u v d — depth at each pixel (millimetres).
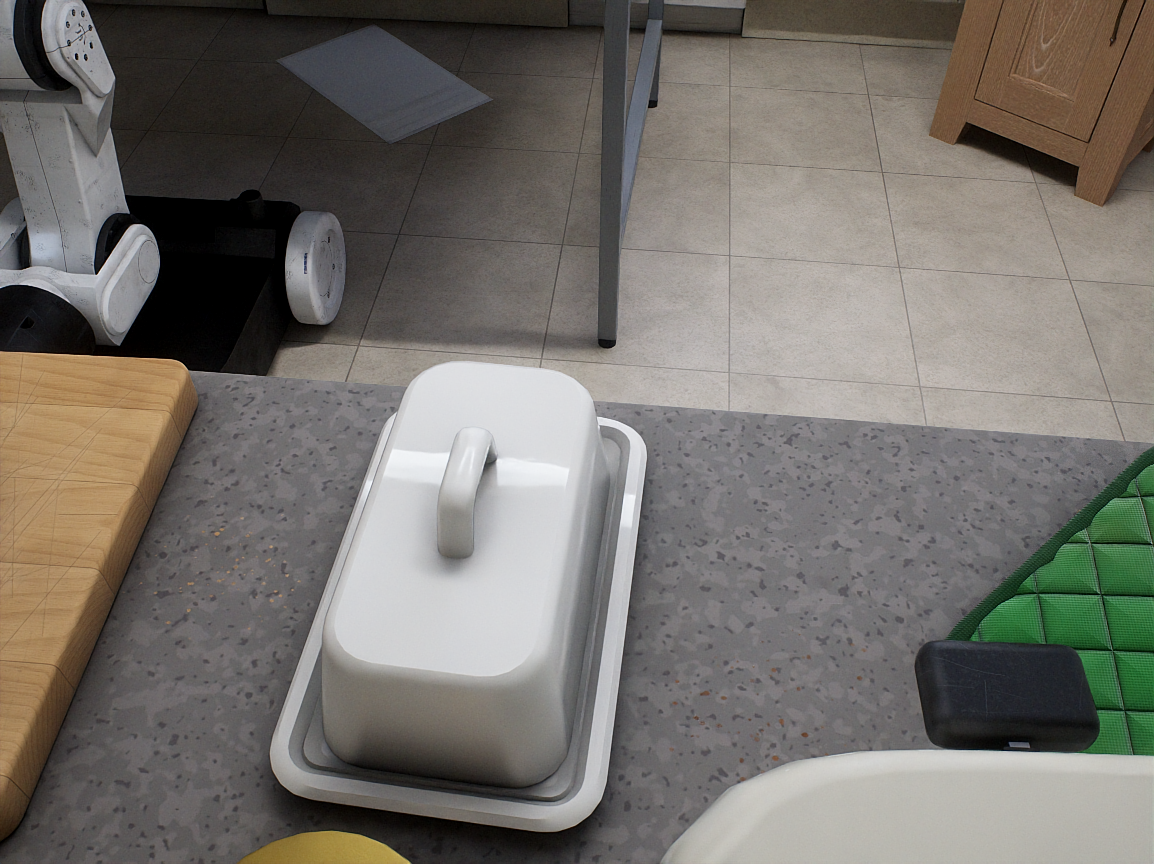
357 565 346
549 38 2621
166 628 400
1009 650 210
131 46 2599
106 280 1456
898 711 378
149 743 368
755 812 160
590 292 1944
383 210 2118
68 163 1423
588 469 391
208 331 1617
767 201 2144
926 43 2588
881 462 459
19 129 1402
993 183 2196
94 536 403
